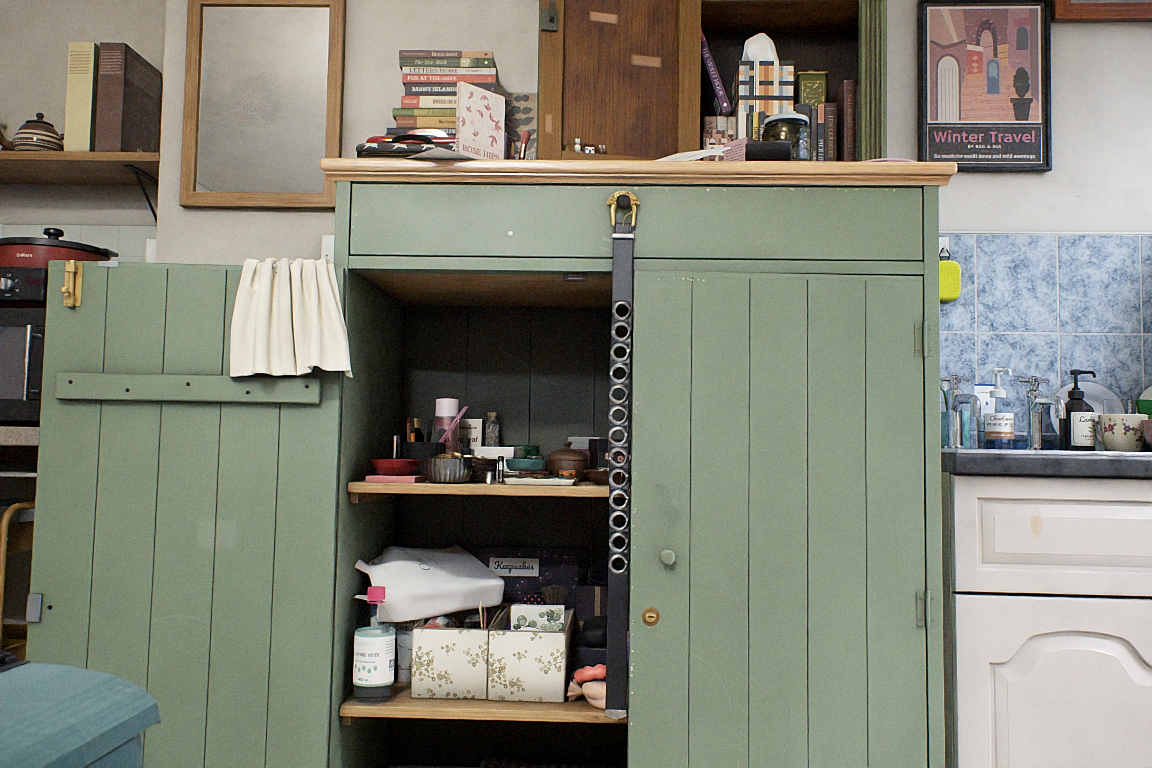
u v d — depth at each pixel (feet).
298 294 5.297
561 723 6.762
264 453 5.322
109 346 5.331
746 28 7.084
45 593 5.229
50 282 5.344
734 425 5.294
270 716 5.227
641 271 5.340
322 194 7.142
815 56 7.115
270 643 5.260
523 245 5.467
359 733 5.918
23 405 6.759
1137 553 5.844
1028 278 7.926
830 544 5.263
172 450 5.305
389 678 5.544
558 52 6.235
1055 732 5.787
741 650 5.211
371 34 7.297
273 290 5.366
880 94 6.468
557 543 6.850
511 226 5.477
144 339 5.341
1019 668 5.832
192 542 5.275
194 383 5.279
